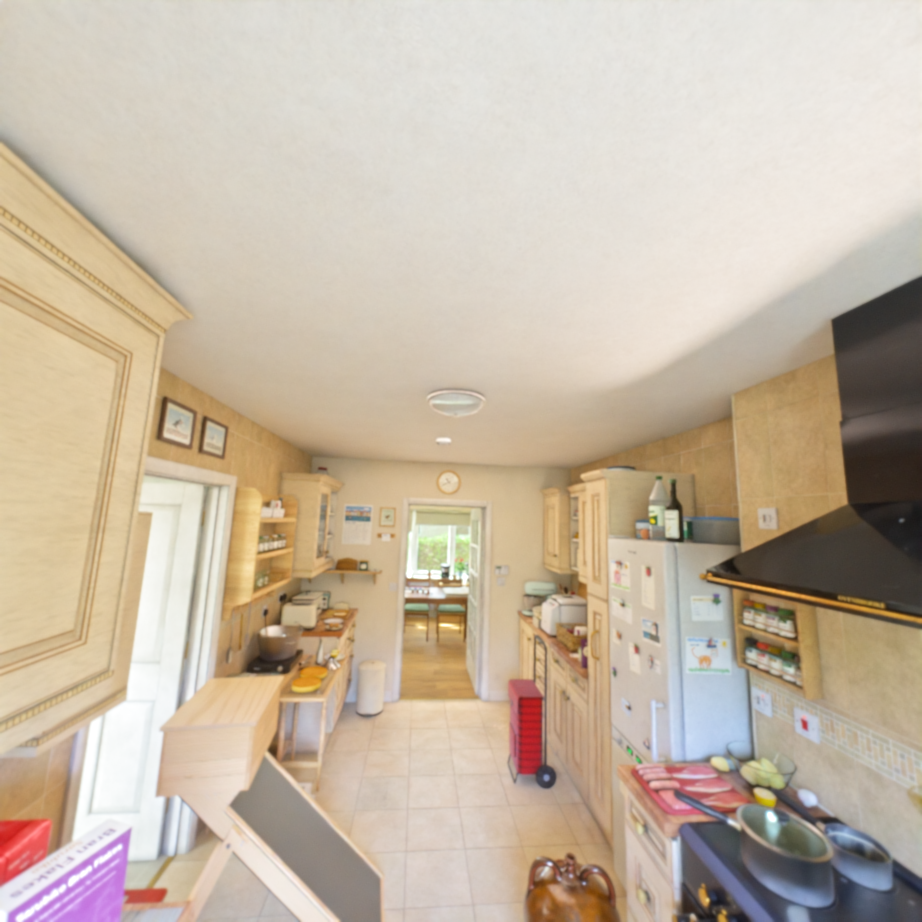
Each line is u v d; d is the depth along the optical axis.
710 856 1.155
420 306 1.199
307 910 1.557
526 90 0.590
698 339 1.345
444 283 1.078
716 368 1.582
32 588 0.807
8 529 0.754
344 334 1.401
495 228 0.869
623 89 0.584
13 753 1.070
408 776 2.888
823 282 1.016
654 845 1.368
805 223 0.824
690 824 1.267
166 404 1.790
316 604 3.396
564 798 2.713
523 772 2.817
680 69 0.556
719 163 0.696
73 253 0.855
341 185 0.771
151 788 2.159
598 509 2.541
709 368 1.584
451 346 1.467
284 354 1.594
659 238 0.882
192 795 1.533
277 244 0.946
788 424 1.574
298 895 1.558
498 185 0.758
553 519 4.133
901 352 1.002
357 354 1.569
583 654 2.647
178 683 2.244
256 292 1.154
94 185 0.792
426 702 4.065
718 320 1.218
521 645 4.153
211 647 2.327
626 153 0.684
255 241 0.938
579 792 2.752
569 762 2.786
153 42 0.546
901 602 0.838
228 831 1.540
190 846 2.197
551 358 1.542
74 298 0.869
